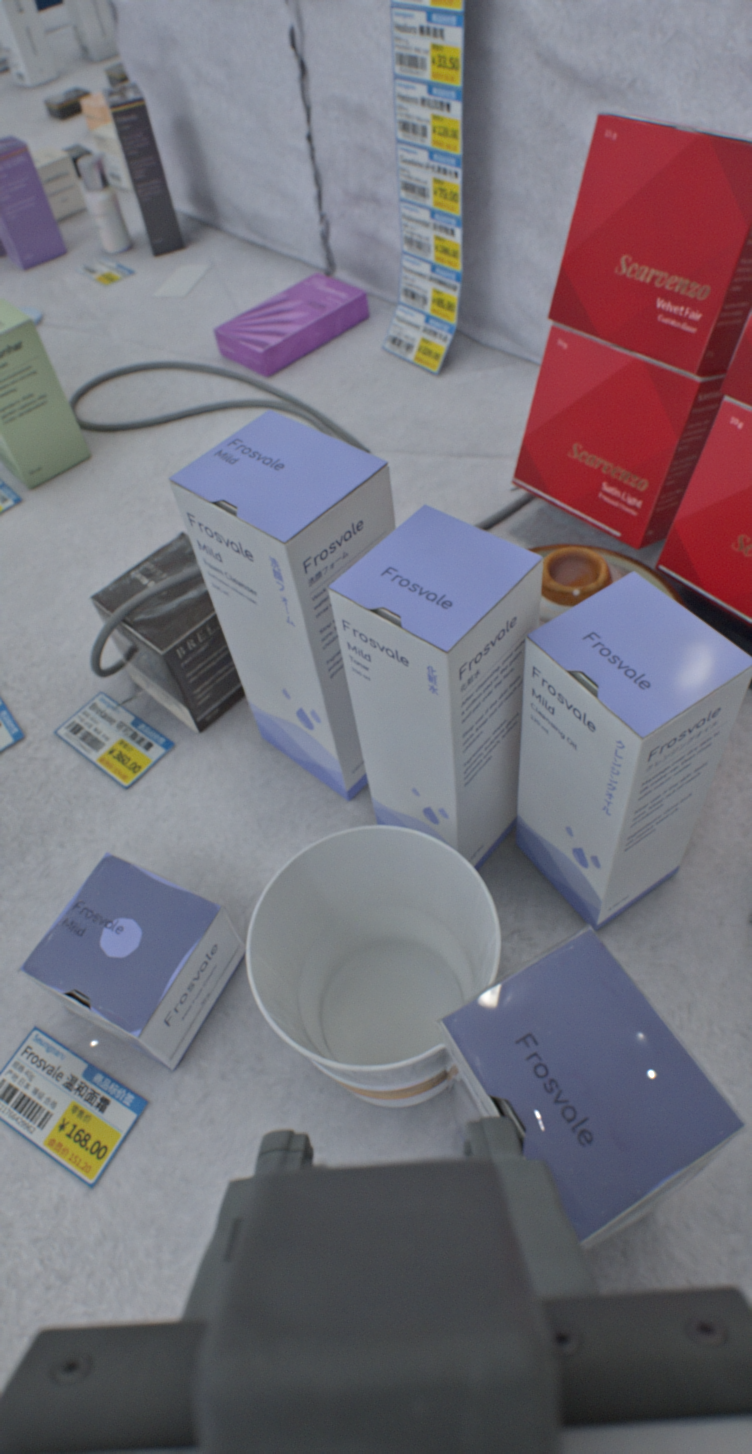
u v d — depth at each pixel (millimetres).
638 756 266
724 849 393
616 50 482
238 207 871
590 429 473
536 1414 69
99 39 1420
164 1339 105
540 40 509
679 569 455
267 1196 96
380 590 284
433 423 637
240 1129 343
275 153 772
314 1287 79
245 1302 77
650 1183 197
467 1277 79
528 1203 147
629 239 418
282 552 302
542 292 627
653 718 263
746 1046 339
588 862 342
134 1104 353
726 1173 312
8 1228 331
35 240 901
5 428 607
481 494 577
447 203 602
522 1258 83
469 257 663
